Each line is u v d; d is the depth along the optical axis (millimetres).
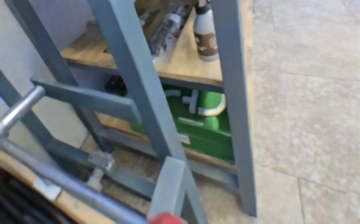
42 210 272
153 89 227
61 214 270
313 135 719
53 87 296
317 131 727
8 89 491
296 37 1178
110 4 170
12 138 584
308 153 676
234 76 338
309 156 668
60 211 273
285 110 821
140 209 653
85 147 808
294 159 671
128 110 235
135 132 721
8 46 584
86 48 659
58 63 631
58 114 719
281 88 912
